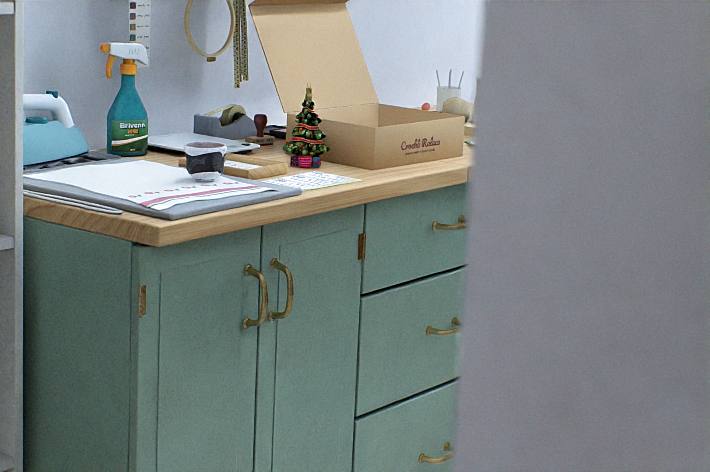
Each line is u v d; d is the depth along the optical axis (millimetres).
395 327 3062
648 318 337
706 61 321
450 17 4048
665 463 340
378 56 3817
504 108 352
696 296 330
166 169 2826
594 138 339
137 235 2429
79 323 2541
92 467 2572
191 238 2465
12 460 2600
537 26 344
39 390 2627
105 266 2484
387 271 3007
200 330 2582
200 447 2632
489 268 361
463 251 3224
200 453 2635
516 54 348
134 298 2456
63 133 2866
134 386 2485
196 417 2610
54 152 2834
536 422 359
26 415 2658
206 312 2587
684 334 333
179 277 2518
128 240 2448
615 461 348
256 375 2732
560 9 340
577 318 348
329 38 3301
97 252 2491
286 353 2785
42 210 2558
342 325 2912
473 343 367
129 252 2445
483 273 362
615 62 334
